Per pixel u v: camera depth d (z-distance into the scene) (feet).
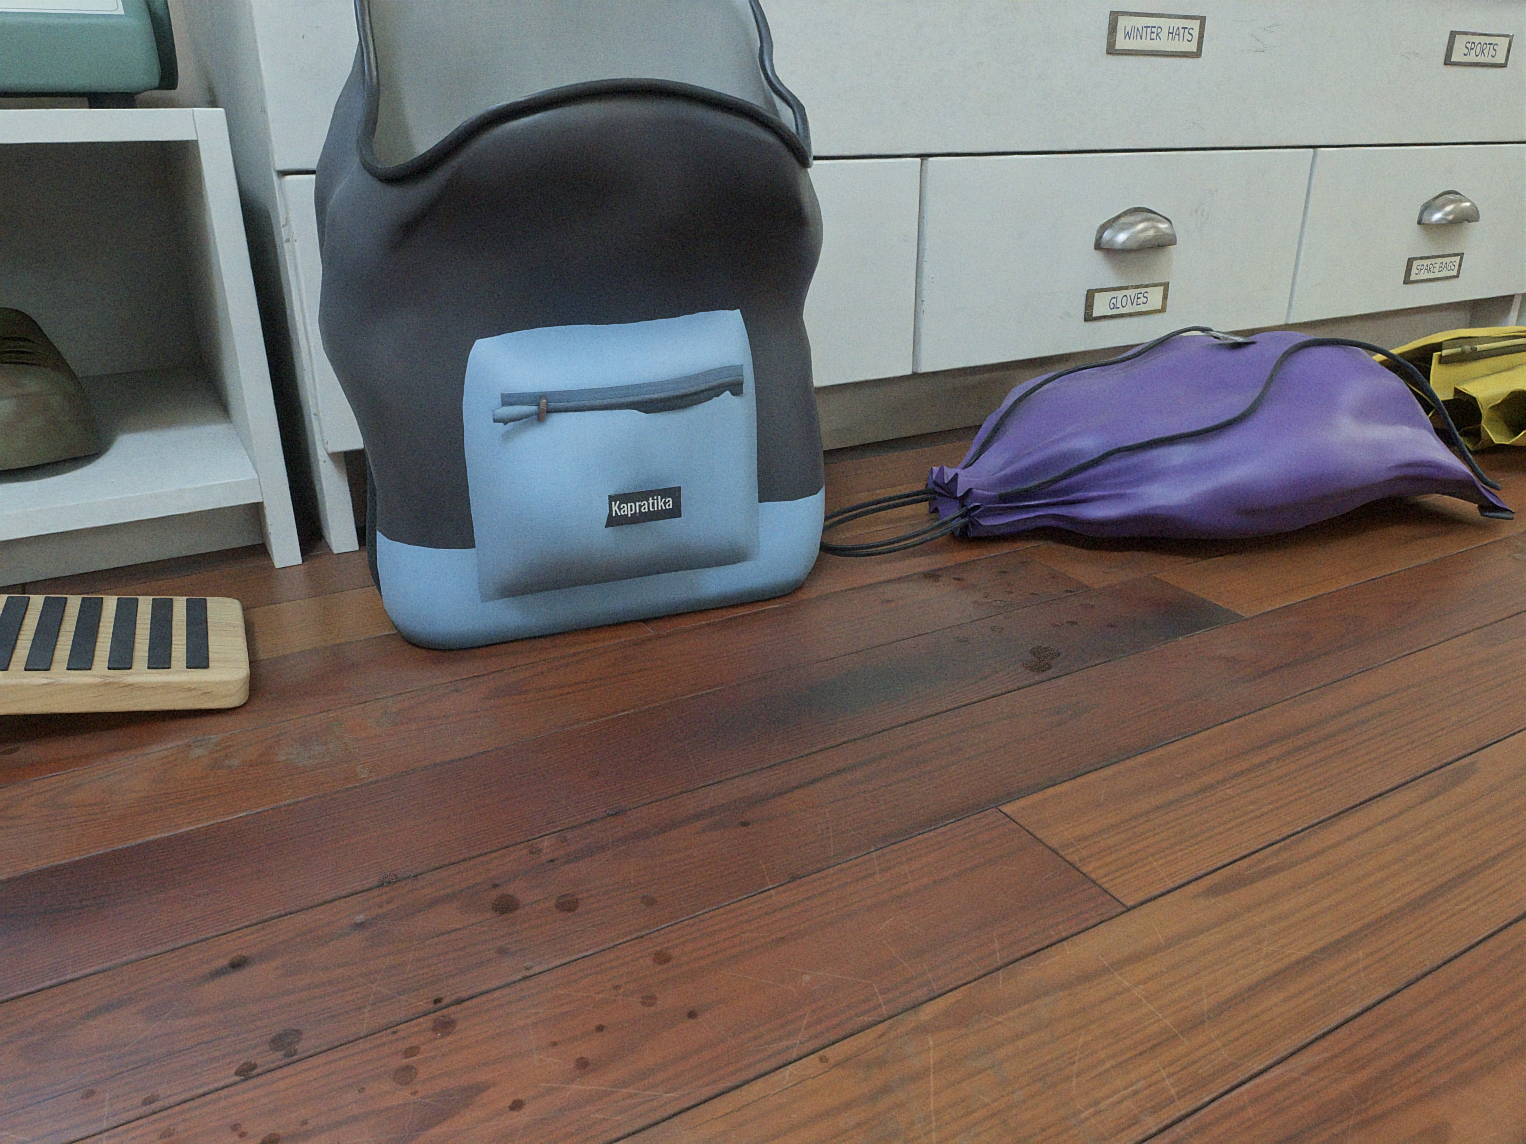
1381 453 2.594
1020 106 3.152
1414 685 2.064
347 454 2.781
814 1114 1.186
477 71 2.165
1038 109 3.186
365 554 2.688
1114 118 3.332
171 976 1.377
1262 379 2.703
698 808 1.708
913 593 2.463
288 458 3.169
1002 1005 1.330
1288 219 3.852
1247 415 2.543
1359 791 1.744
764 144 1.890
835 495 3.092
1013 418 2.923
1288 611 2.371
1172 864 1.577
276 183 2.366
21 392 2.430
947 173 3.106
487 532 2.060
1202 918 1.472
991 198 3.207
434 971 1.385
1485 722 1.938
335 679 2.097
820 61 2.811
